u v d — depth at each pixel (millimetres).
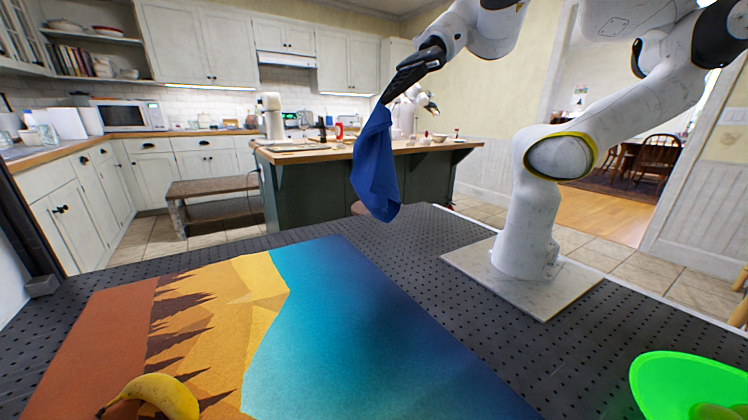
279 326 534
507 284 669
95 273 703
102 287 649
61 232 1434
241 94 3449
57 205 1456
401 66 619
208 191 2387
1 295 550
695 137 1965
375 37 3838
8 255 581
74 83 2647
